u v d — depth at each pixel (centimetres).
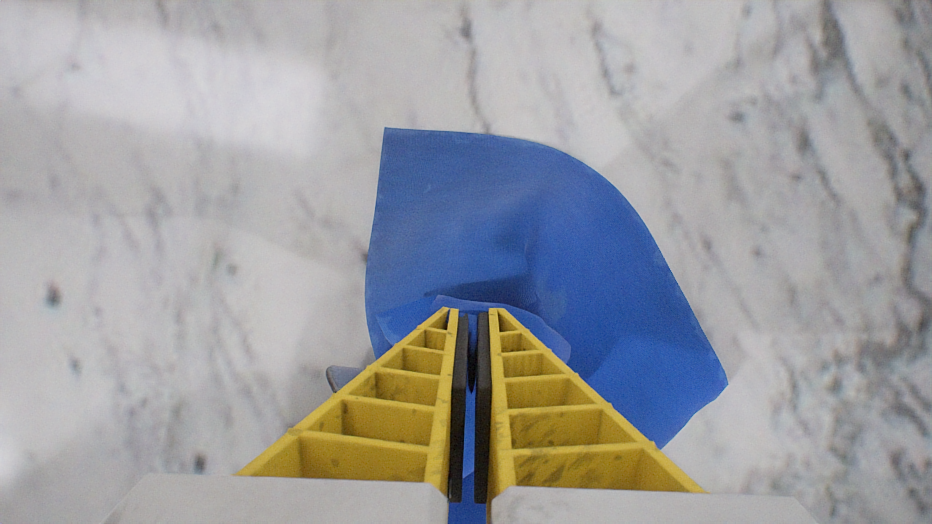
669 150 14.9
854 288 14.9
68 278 14.7
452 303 11.3
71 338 14.7
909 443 14.9
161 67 14.7
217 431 14.7
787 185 14.9
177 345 14.7
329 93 14.8
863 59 14.9
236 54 14.7
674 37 14.9
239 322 14.7
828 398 14.9
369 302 13.5
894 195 14.9
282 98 14.8
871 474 14.9
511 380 8.0
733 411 14.9
